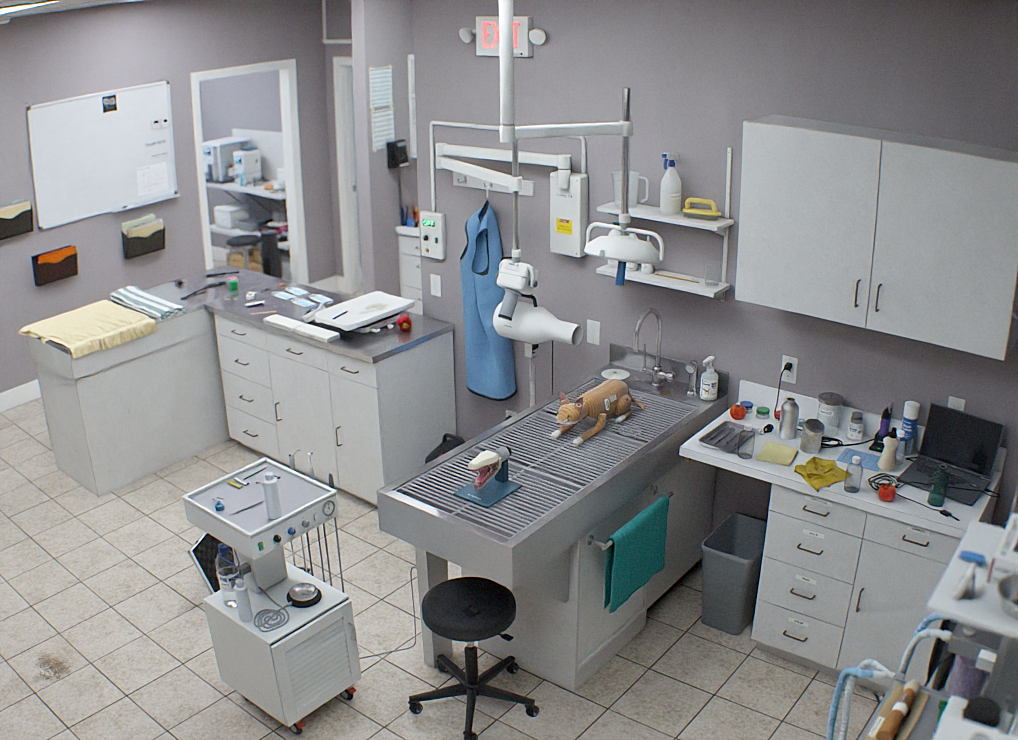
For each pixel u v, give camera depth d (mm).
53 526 4880
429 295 5219
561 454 3736
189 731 3468
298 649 3374
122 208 6786
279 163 8808
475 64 4565
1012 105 3090
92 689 3652
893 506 3310
